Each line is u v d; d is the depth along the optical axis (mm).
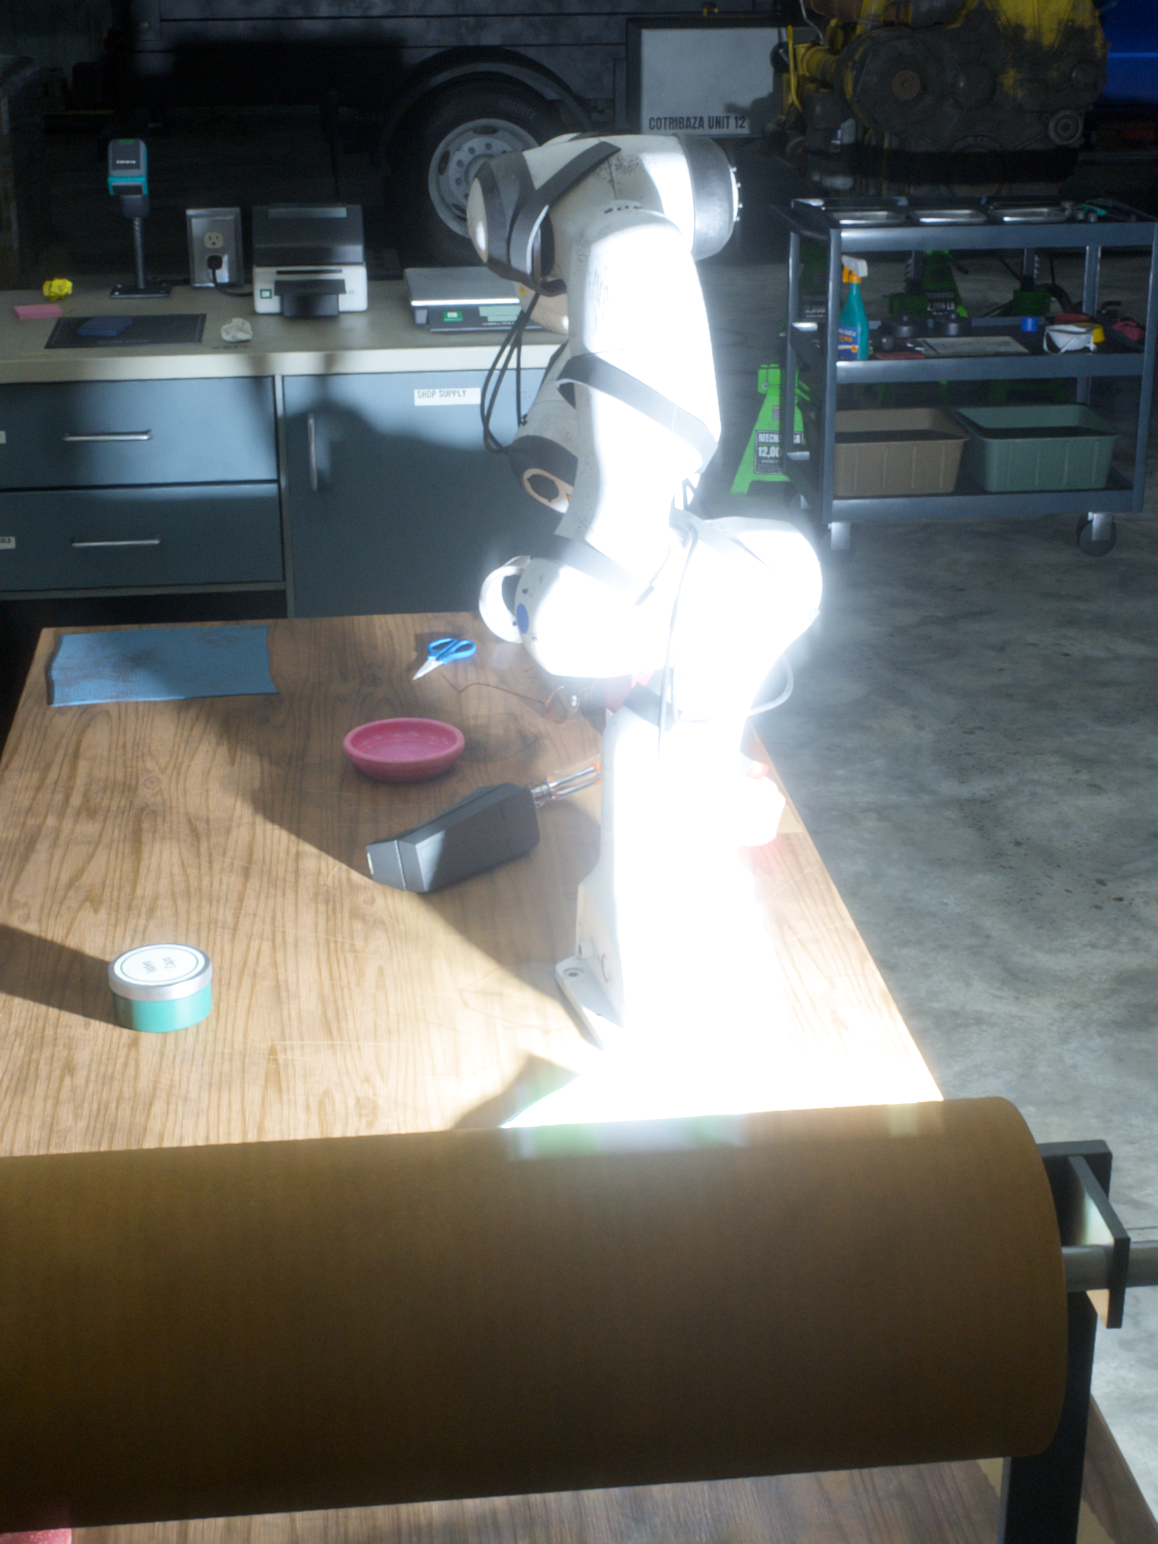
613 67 10569
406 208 10028
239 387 3924
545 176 1856
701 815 1886
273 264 4143
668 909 1754
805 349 6161
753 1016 1897
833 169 7973
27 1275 982
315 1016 1922
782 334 6783
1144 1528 1337
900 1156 1041
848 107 7605
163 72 10393
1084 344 6105
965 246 5836
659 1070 1836
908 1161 1039
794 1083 1815
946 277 8860
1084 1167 1134
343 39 10426
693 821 1885
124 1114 1776
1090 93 7596
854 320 5907
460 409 3979
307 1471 997
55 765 2440
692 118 9982
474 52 10187
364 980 1981
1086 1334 1184
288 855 2224
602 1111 1744
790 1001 1942
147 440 3940
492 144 10159
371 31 10426
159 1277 985
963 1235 1017
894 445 6103
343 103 10528
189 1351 977
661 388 1796
